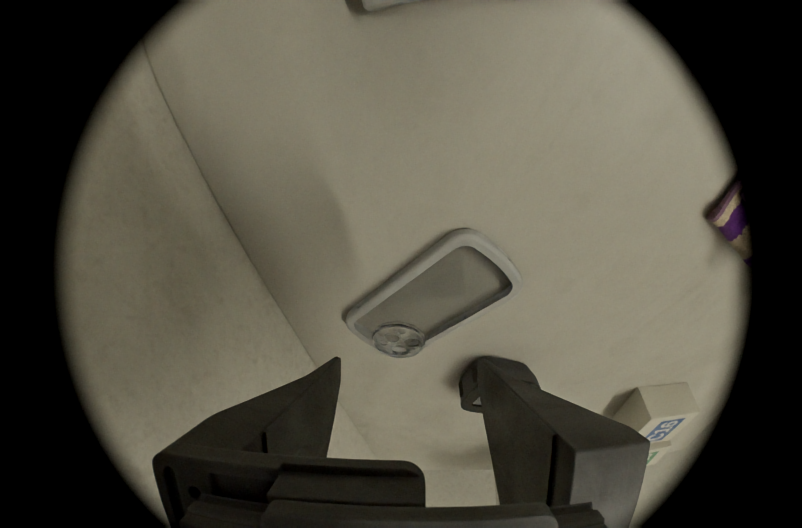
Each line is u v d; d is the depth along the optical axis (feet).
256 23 0.488
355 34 0.497
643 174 0.607
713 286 0.782
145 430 0.491
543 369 1.093
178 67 0.537
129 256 0.506
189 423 0.596
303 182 0.691
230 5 0.466
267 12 0.476
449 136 0.602
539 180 0.643
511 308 0.900
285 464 0.191
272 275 0.891
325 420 0.379
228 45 0.512
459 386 1.117
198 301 0.667
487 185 0.662
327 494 0.169
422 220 0.731
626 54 0.468
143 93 0.529
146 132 0.545
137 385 0.493
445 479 2.900
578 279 0.809
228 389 0.728
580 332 0.947
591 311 0.883
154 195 0.567
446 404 1.314
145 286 0.536
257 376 0.848
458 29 0.481
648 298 0.833
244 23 0.488
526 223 0.714
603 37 0.458
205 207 0.709
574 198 0.661
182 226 0.636
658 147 0.566
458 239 0.713
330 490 0.173
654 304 0.846
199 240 0.684
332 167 0.663
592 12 0.434
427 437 1.572
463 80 0.534
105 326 0.447
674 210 0.650
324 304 0.955
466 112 0.570
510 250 0.767
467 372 1.085
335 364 0.428
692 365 1.036
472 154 0.621
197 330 0.655
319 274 0.873
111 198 0.472
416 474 0.190
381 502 0.164
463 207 0.701
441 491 2.819
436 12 0.467
